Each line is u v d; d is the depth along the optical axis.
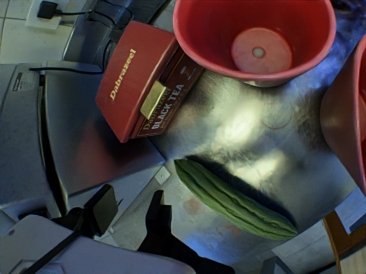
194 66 0.148
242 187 0.161
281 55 0.111
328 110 0.070
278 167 0.136
